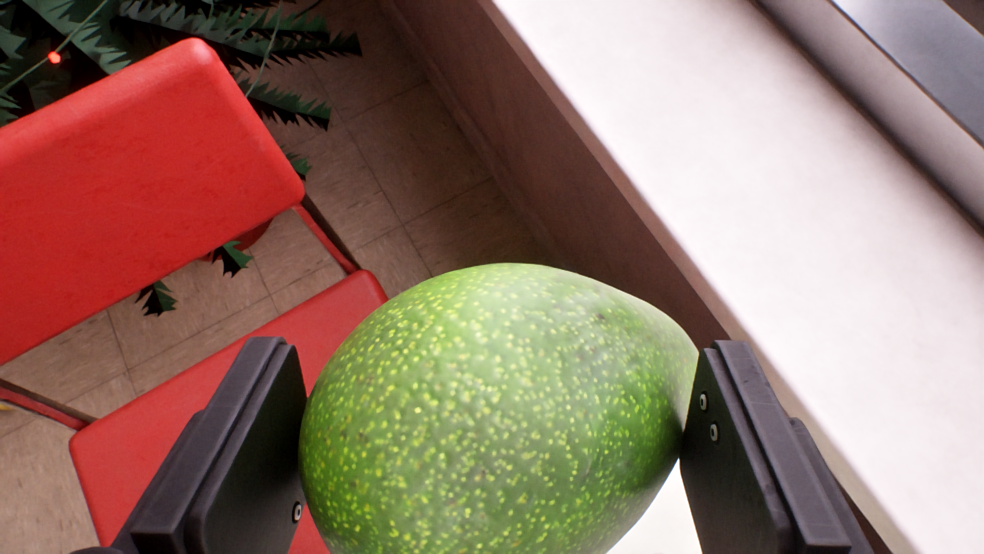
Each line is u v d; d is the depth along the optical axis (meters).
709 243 0.401
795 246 0.397
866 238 0.396
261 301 1.264
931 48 0.393
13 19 0.697
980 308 0.376
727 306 0.387
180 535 0.075
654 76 0.451
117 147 0.460
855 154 0.419
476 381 0.090
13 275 0.492
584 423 0.092
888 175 0.412
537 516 0.090
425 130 1.397
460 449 0.087
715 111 0.437
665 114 0.439
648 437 0.100
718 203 0.411
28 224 0.467
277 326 0.740
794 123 0.430
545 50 0.465
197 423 0.088
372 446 0.089
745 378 0.095
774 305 0.383
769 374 0.379
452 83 1.303
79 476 0.690
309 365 0.720
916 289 0.382
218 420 0.088
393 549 0.088
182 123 0.473
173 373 1.218
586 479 0.092
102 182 0.474
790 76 0.445
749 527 0.083
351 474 0.090
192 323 1.255
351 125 1.413
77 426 0.708
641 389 0.101
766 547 0.077
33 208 0.460
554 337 0.096
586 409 0.093
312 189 1.356
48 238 0.485
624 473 0.097
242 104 0.493
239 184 0.544
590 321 0.101
